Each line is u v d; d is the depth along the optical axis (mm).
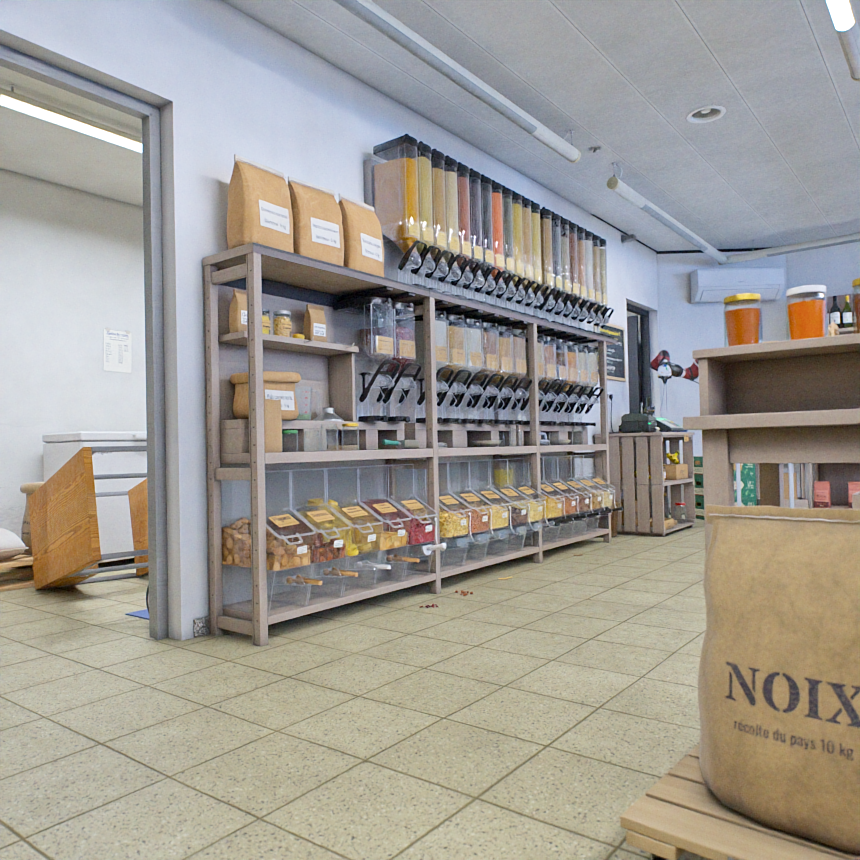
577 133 4202
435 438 3425
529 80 3578
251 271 2590
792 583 1084
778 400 1525
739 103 3874
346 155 3451
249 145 2984
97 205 5026
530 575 3828
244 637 2688
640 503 5347
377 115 3643
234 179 2728
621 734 1717
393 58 3348
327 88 3361
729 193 5283
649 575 3753
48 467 4539
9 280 4551
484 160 4444
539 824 1319
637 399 6856
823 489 6257
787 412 1365
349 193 3460
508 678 2147
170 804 1426
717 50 3343
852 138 4362
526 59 3383
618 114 3971
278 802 1424
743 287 6630
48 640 2710
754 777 1073
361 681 2150
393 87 3617
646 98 3793
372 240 3226
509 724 1794
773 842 1042
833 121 4122
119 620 3008
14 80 3471
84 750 1695
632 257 6365
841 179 5050
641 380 7075
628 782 1474
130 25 2571
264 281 2989
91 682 2199
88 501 3039
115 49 2523
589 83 3622
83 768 1598
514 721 1813
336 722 1832
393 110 3747
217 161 2853
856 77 3280
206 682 2174
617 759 1582
